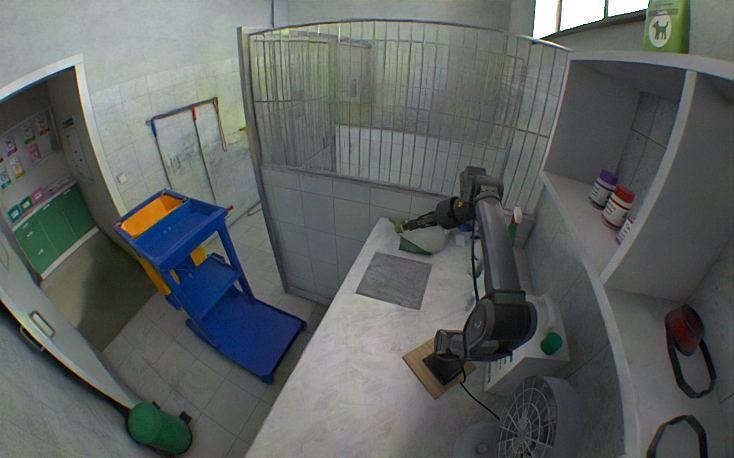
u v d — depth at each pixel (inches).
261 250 94.96
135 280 74.82
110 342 51.44
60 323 28.17
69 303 56.64
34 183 57.04
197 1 53.82
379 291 34.31
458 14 79.82
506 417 15.21
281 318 66.37
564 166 20.24
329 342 27.74
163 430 29.93
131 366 47.93
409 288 34.84
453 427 19.56
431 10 82.30
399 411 21.30
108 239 92.50
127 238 39.92
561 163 20.22
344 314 31.10
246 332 61.42
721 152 3.45
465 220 22.52
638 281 8.45
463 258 40.02
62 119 53.67
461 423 19.82
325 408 21.31
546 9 40.39
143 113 54.42
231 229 104.86
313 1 92.20
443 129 111.84
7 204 39.57
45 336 16.01
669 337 5.91
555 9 39.27
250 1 74.98
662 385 4.50
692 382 3.71
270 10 87.63
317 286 71.64
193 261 58.11
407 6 84.10
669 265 7.18
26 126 42.06
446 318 30.77
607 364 13.27
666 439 2.64
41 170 60.45
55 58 20.22
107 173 47.83
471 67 91.44
